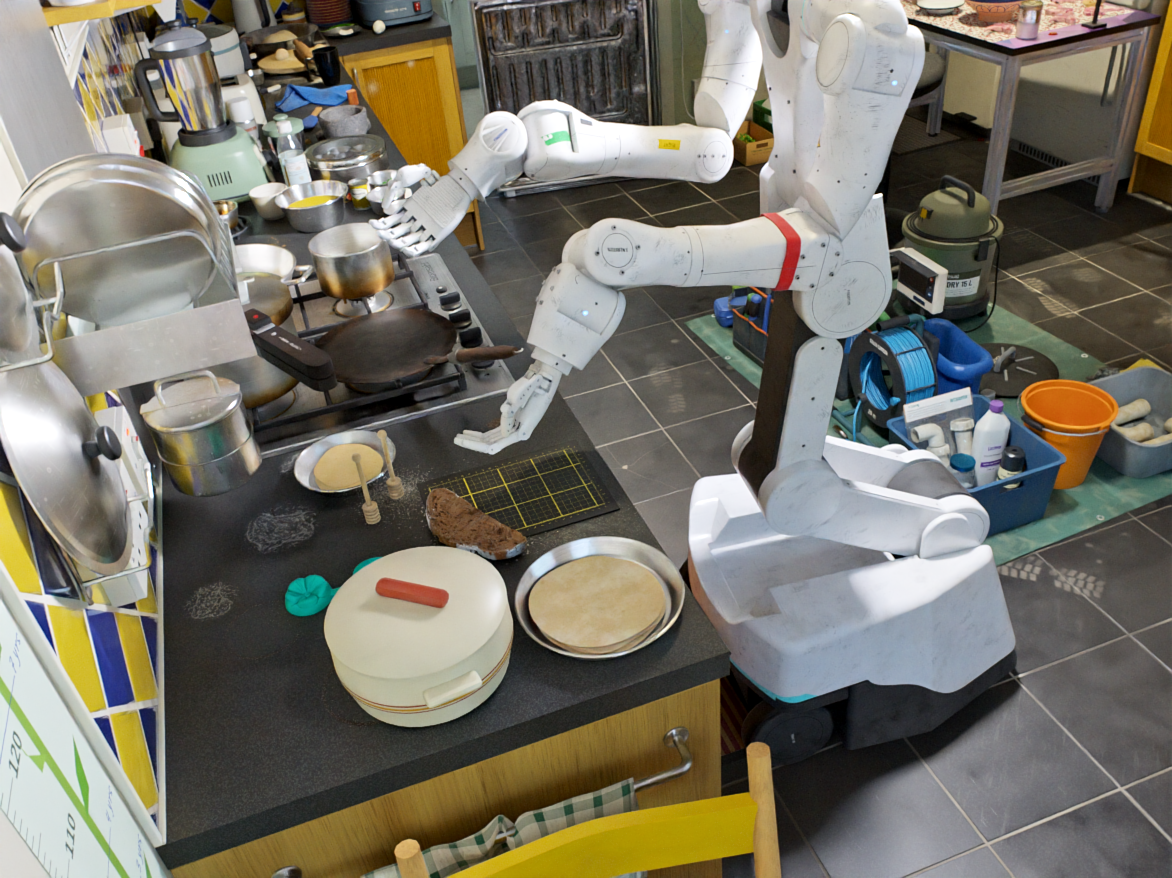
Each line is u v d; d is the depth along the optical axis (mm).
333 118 2626
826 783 1993
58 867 723
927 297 2639
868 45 1190
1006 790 1944
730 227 1335
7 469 831
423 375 1630
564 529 1294
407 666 994
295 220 2162
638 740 1131
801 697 1863
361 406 1574
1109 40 3543
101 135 1852
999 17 3654
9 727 707
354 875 1090
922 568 1925
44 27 1567
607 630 1123
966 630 1962
